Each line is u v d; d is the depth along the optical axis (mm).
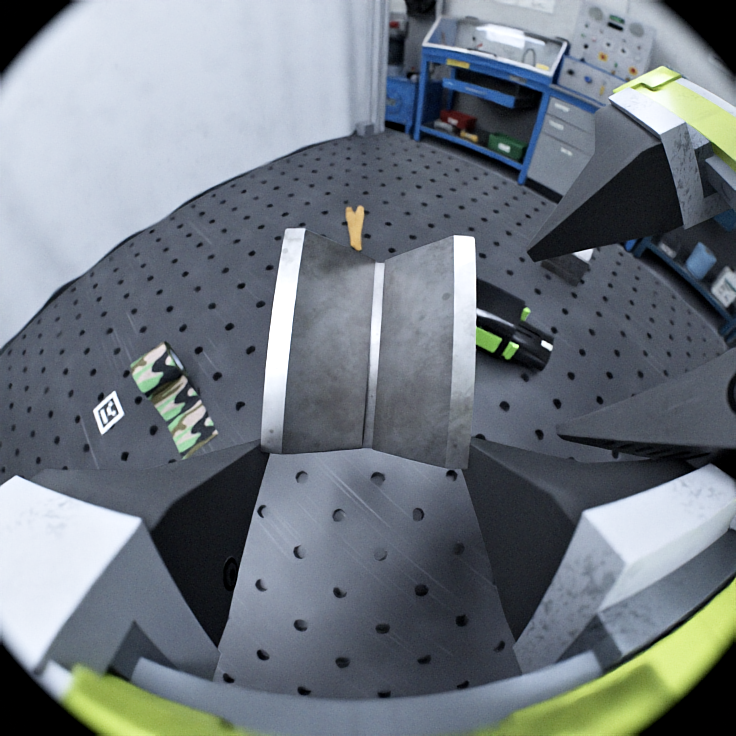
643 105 50
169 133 433
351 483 283
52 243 361
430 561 243
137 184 438
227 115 487
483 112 2249
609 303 421
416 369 97
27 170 242
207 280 423
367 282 112
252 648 191
